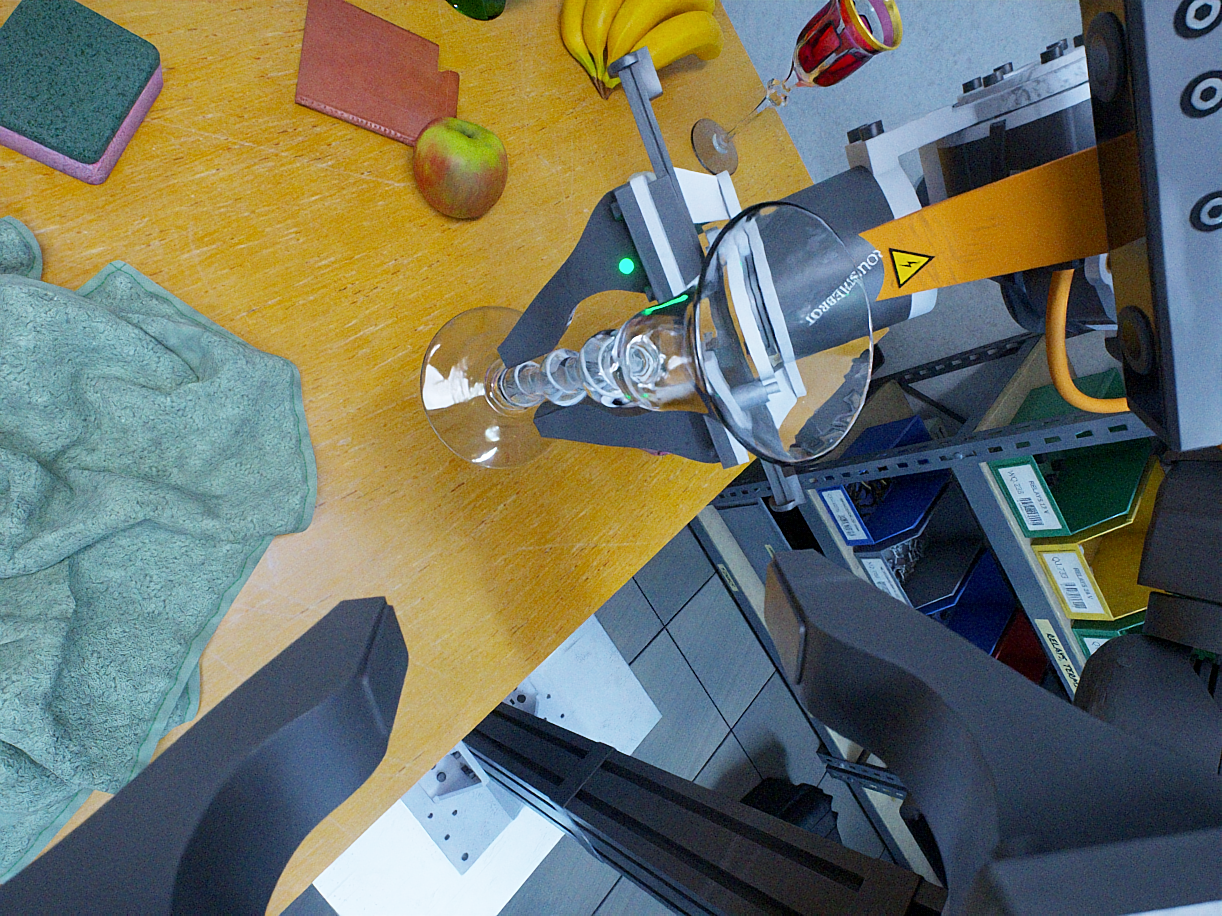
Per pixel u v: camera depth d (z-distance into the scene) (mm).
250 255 433
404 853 725
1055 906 57
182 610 375
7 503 328
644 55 197
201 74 435
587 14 587
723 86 744
